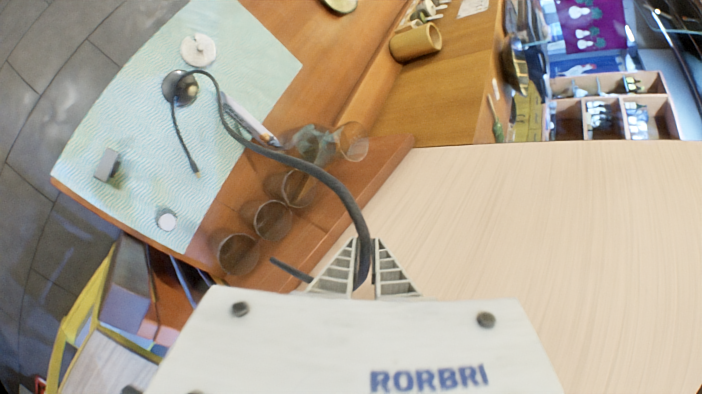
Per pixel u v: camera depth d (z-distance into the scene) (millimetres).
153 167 391
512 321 71
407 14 794
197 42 416
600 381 118
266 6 516
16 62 461
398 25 793
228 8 458
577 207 254
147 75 371
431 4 820
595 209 237
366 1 730
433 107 598
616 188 237
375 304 82
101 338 304
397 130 636
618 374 111
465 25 709
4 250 463
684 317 94
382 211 438
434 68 684
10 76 451
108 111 331
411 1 848
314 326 73
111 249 772
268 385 54
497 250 274
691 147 184
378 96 730
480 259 277
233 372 56
